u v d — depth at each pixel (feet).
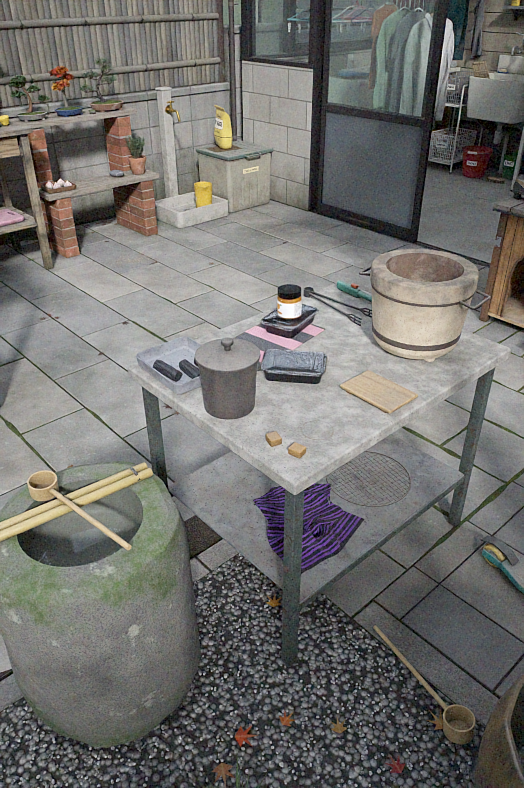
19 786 4.816
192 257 13.944
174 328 11.105
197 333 10.950
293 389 5.308
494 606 6.166
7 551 4.333
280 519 6.032
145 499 4.764
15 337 10.835
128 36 14.888
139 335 10.888
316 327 6.224
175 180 16.397
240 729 5.144
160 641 4.530
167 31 15.493
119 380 9.667
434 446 8.282
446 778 4.835
